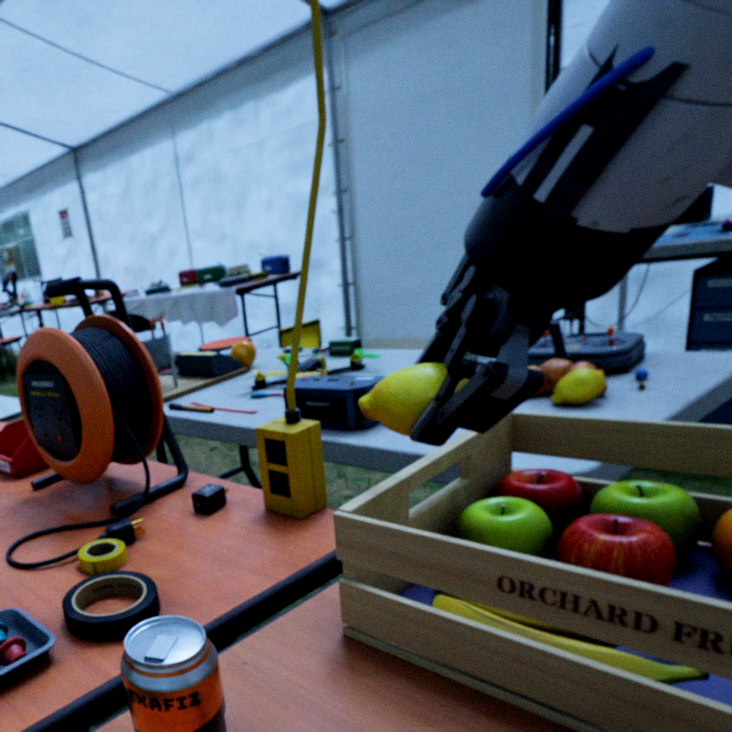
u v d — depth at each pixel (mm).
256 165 4442
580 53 255
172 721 397
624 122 241
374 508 543
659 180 249
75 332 986
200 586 699
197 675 392
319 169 741
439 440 397
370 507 539
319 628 585
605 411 917
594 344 1088
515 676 445
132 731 511
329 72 3760
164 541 823
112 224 6095
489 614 485
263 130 4289
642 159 245
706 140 236
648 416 869
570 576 392
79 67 4669
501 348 326
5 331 9139
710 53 217
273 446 796
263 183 4442
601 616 385
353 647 550
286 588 671
